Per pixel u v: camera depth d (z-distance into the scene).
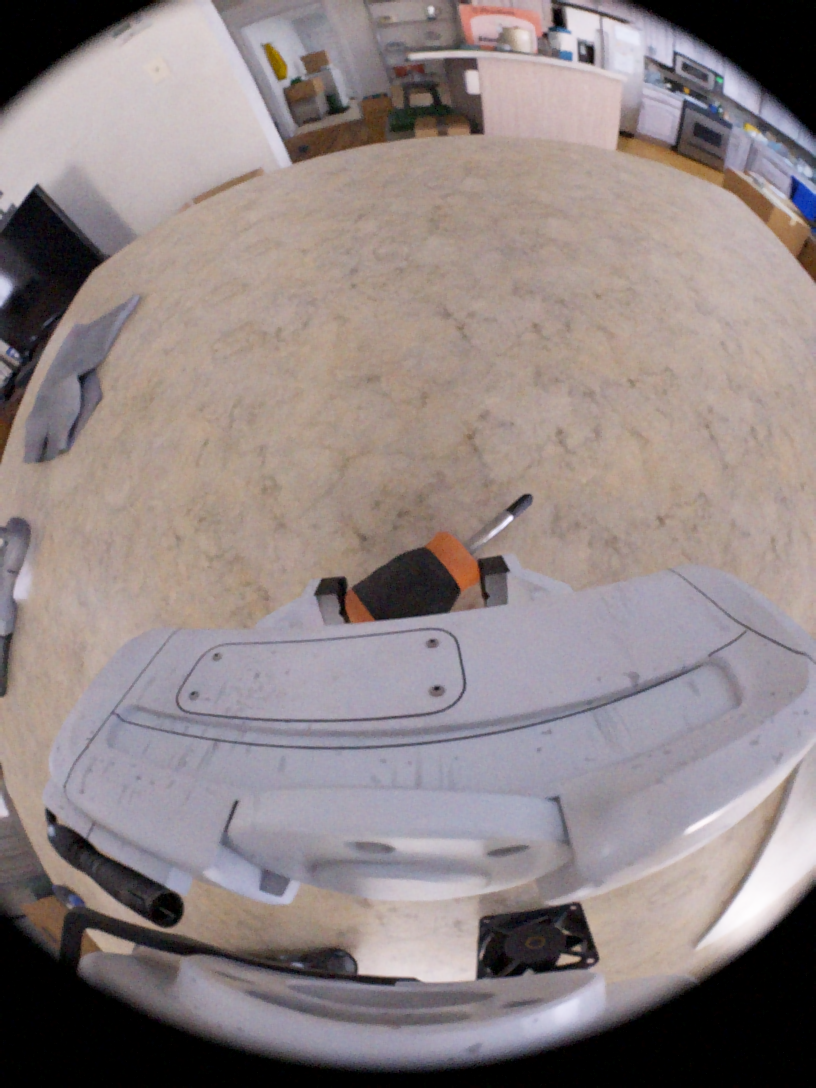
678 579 0.076
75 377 0.239
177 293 0.269
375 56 1.327
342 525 0.169
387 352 0.191
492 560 0.131
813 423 0.121
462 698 0.061
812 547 0.107
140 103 0.275
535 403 0.166
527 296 0.185
